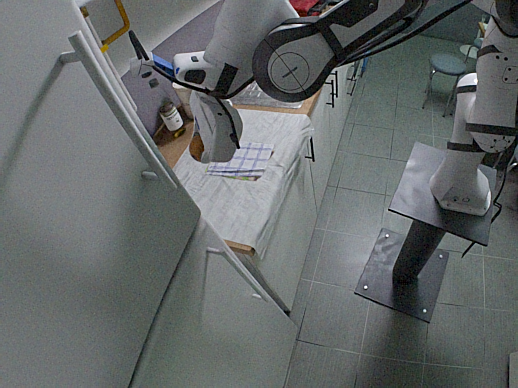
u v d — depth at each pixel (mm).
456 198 855
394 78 2828
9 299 140
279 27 359
